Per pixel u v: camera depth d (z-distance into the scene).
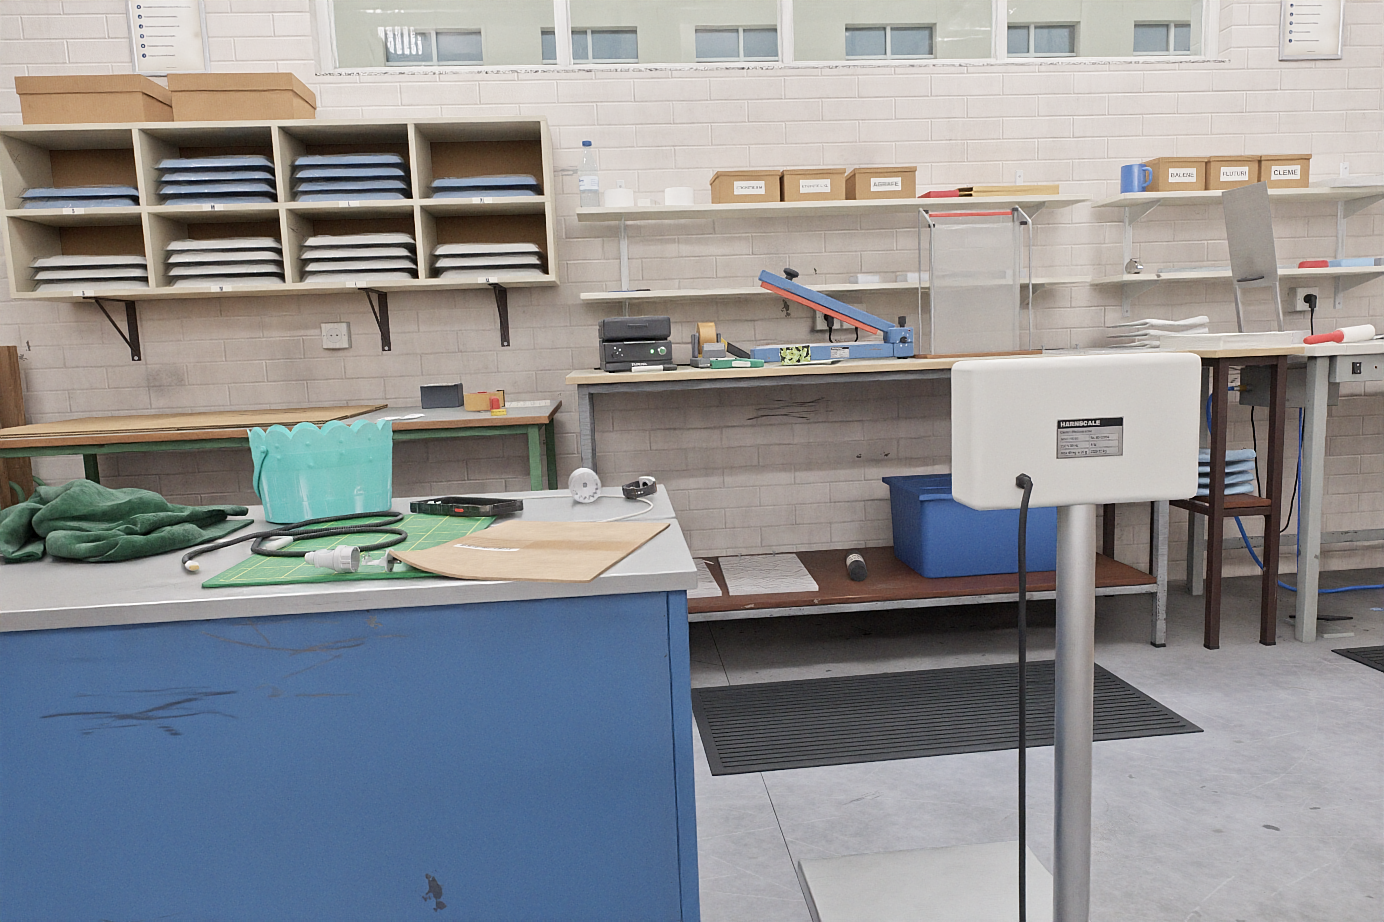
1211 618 2.859
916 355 3.045
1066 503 0.964
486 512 1.231
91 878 0.925
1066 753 1.011
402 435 2.576
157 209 2.878
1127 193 3.198
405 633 0.922
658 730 0.958
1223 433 2.787
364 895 0.953
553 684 0.942
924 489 2.997
